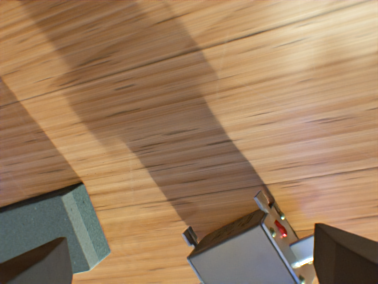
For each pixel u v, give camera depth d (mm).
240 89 276
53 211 311
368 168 261
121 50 297
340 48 252
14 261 90
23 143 340
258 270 265
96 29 299
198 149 294
